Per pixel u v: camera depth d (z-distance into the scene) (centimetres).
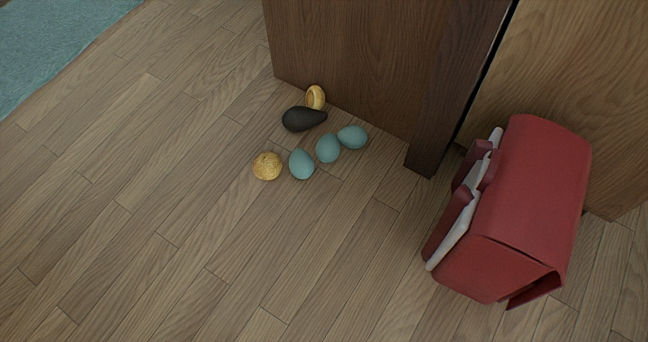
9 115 109.1
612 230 90.6
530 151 63.9
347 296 84.6
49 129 106.4
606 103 62.3
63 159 101.6
